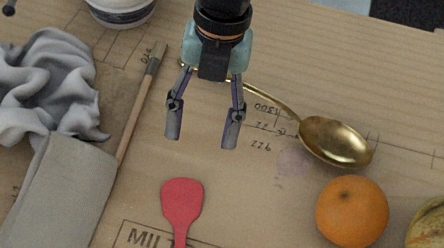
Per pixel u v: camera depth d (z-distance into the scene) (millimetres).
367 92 1135
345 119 1115
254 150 1092
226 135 903
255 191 1066
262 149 1093
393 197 1066
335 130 1096
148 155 1085
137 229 1039
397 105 1127
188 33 834
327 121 1096
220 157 1086
